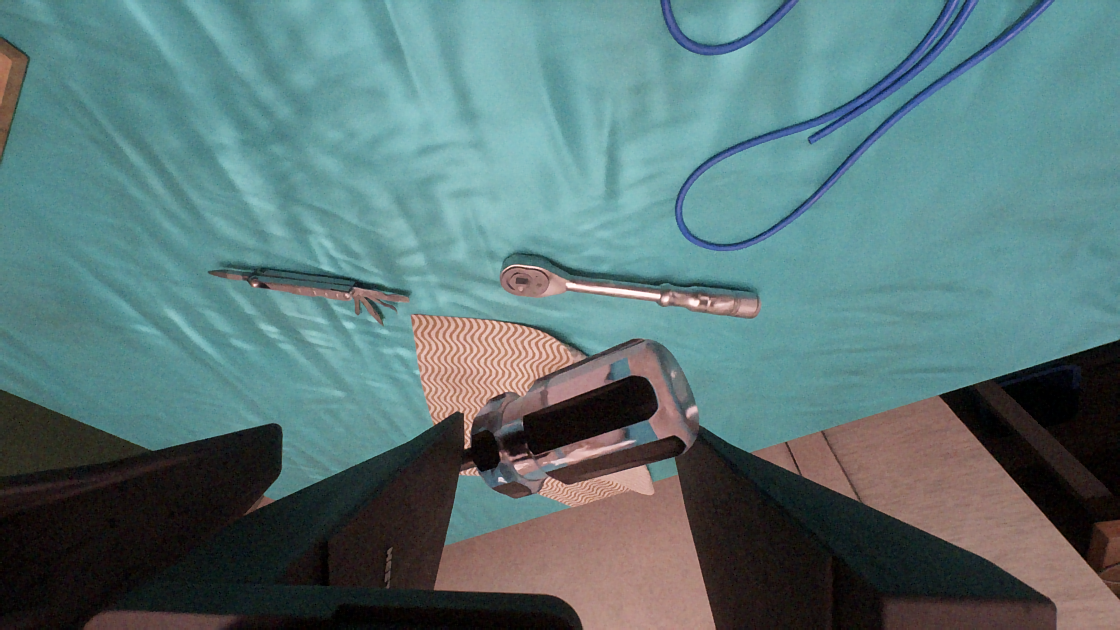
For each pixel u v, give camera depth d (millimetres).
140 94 314
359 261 407
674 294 387
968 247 363
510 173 340
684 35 269
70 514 69
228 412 596
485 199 356
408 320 456
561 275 384
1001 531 469
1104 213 337
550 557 820
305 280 411
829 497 72
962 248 364
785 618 67
